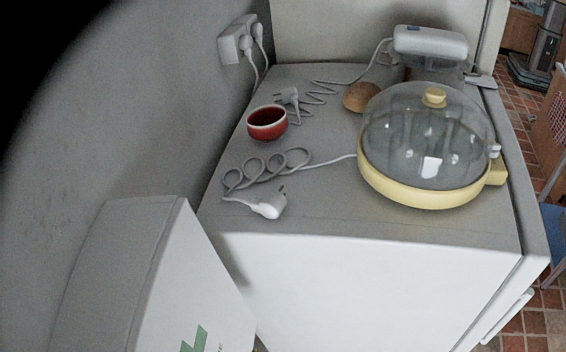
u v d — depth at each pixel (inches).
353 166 24.03
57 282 11.35
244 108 31.92
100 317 11.43
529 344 78.52
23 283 8.98
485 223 22.17
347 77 29.97
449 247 21.30
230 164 24.14
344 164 24.11
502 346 78.32
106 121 12.76
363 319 32.34
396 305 29.17
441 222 22.03
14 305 8.43
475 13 25.29
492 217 22.43
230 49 22.76
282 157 24.41
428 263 23.03
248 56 24.85
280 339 39.59
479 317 31.27
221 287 19.64
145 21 12.33
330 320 33.14
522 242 22.39
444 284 25.41
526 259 21.84
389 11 26.52
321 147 24.92
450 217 22.25
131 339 11.21
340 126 26.14
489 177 22.61
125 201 14.13
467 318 30.64
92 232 13.32
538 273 22.90
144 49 13.54
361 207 22.36
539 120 103.92
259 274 25.97
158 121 17.77
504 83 132.82
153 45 14.21
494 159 22.71
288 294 28.74
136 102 14.84
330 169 23.85
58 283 11.43
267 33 32.35
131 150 15.77
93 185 13.12
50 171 9.68
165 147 19.44
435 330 33.67
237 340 22.89
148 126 16.83
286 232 21.38
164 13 13.66
